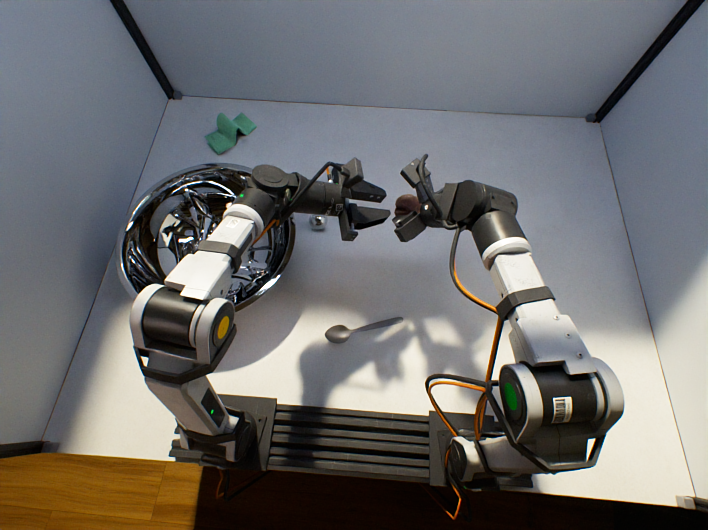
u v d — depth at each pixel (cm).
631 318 83.2
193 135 104.4
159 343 41.1
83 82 77.8
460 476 56.8
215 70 101.2
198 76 103.5
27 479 147.9
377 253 89.7
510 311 39.9
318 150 102.3
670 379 76.7
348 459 69.3
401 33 87.5
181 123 106.1
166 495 145.5
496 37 86.8
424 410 75.5
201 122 106.3
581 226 92.6
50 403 75.0
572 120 106.5
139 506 144.1
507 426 37.1
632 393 76.9
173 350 40.6
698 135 74.1
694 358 71.6
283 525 141.6
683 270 75.3
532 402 33.2
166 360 40.3
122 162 91.3
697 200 73.2
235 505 144.1
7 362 65.3
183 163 100.5
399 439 70.6
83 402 76.2
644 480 70.7
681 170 77.4
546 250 90.0
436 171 99.4
